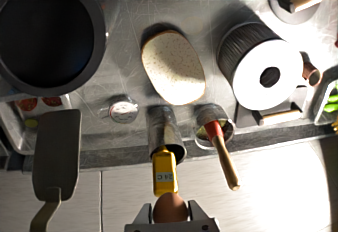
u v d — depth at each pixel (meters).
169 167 0.433
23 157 0.566
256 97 0.426
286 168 0.570
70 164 0.300
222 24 0.420
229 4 0.394
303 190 0.515
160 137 0.450
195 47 0.444
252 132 0.635
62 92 0.269
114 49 0.416
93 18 0.220
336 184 0.519
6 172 0.520
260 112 0.576
